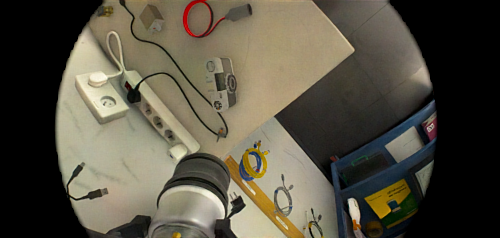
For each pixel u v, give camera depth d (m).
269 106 0.376
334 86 1.095
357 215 0.776
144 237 0.153
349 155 1.108
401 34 0.827
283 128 1.246
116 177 0.354
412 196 0.734
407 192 0.738
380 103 1.023
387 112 1.024
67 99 0.350
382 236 0.886
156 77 0.463
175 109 0.481
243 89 0.383
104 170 0.343
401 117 0.998
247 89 0.380
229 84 0.344
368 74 0.991
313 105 1.191
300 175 0.996
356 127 1.136
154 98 0.475
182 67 0.420
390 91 0.974
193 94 0.438
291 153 1.087
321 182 1.161
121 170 0.371
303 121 1.260
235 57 0.362
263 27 0.319
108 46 0.485
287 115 1.288
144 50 0.444
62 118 0.320
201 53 0.387
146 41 0.424
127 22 0.431
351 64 1.008
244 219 0.537
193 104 0.451
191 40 0.384
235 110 0.411
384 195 0.791
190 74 0.419
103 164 0.348
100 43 0.504
